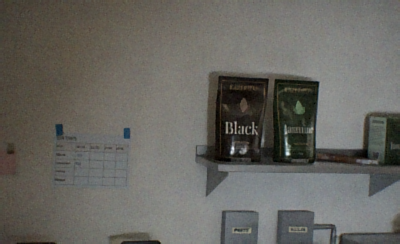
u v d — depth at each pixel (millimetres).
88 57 1898
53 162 1888
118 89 1928
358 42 2131
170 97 1972
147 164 1966
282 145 1918
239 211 2036
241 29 2020
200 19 1982
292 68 2074
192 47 1981
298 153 1923
